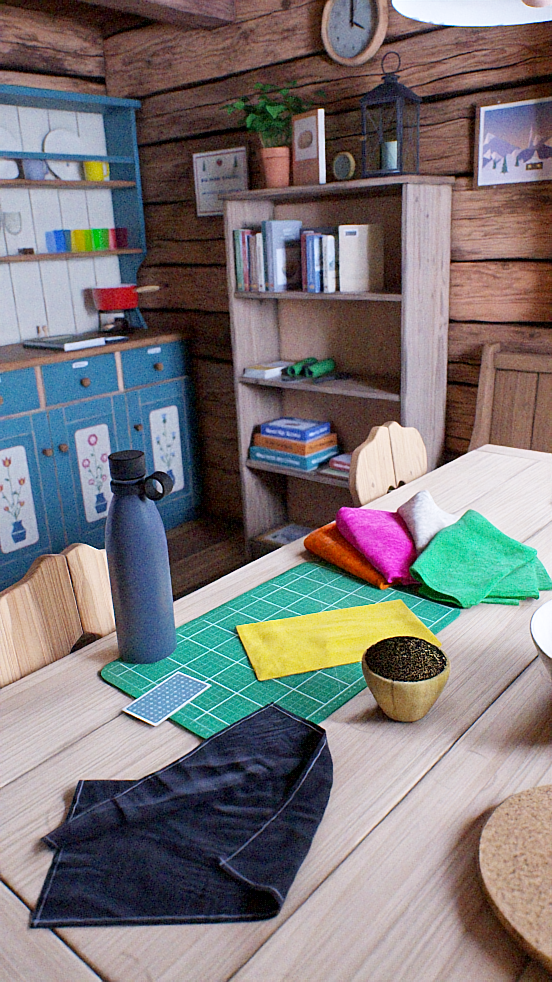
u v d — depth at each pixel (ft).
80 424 9.878
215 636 3.482
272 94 9.076
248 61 9.178
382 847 2.266
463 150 7.743
